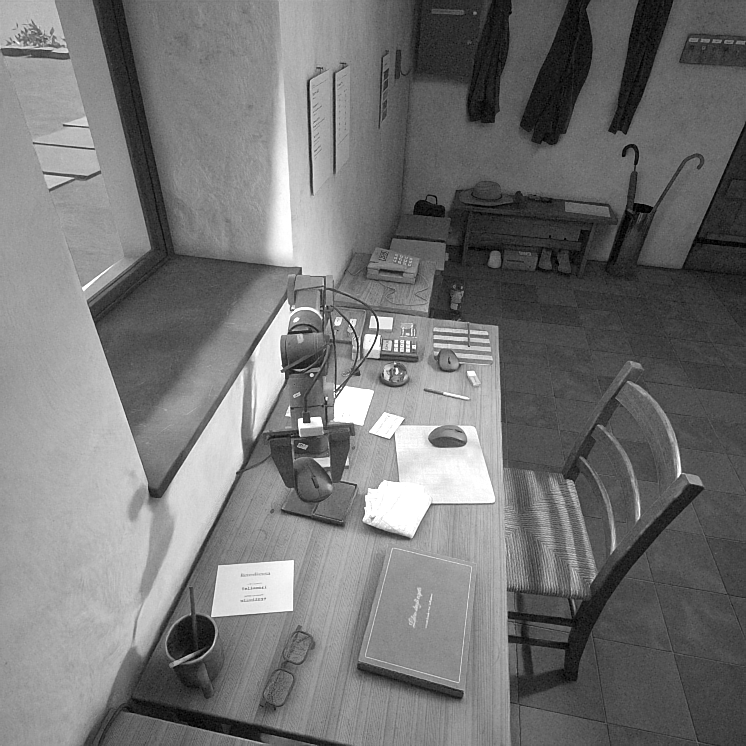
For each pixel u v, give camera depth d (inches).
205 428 39.84
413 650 35.06
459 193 149.39
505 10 121.92
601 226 152.30
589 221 137.93
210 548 41.67
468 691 33.95
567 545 56.11
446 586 38.84
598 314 132.48
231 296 52.47
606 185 145.46
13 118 19.32
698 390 108.76
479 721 32.60
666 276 151.40
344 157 72.63
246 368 46.91
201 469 40.17
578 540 56.78
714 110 130.65
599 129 137.53
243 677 34.15
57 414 23.77
